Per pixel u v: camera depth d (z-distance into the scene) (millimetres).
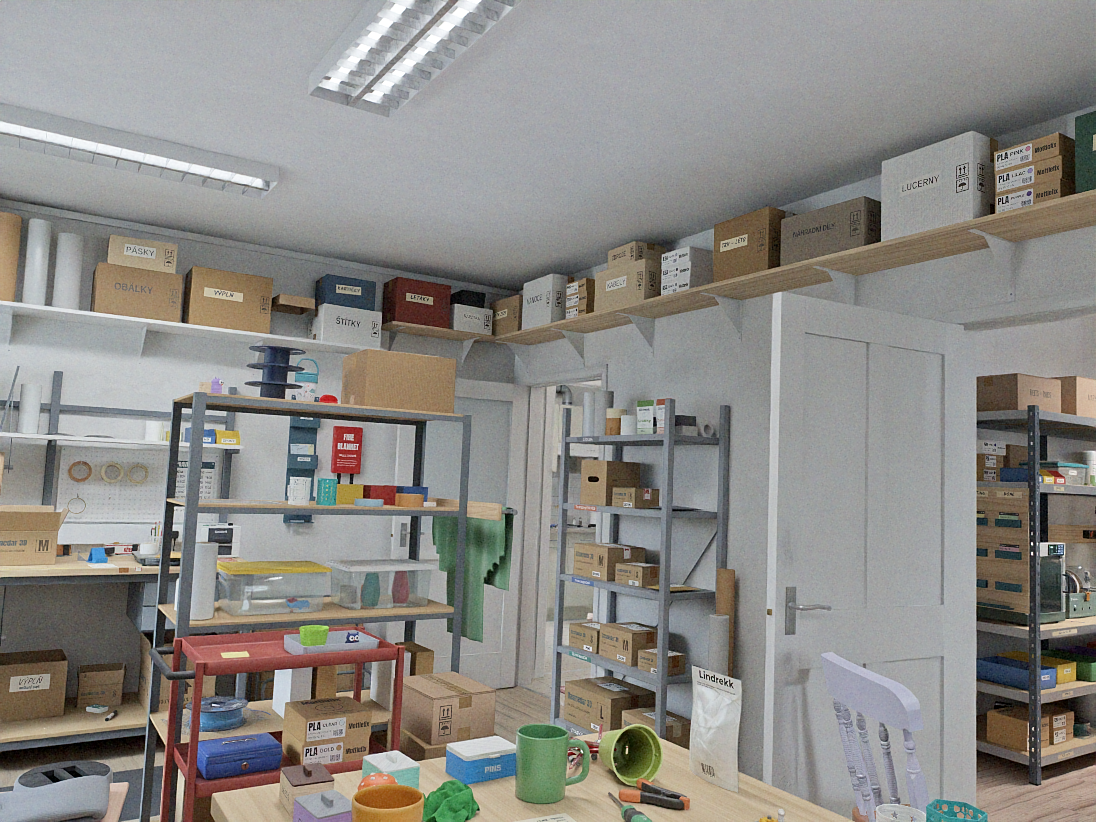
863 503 2854
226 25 2530
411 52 2557
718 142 3240
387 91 2790
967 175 2856
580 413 8811
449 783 1270
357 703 2692
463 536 3215
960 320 3137
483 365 5795
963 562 3112
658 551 4483
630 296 4383
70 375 4447
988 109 2871
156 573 3948
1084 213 2668
